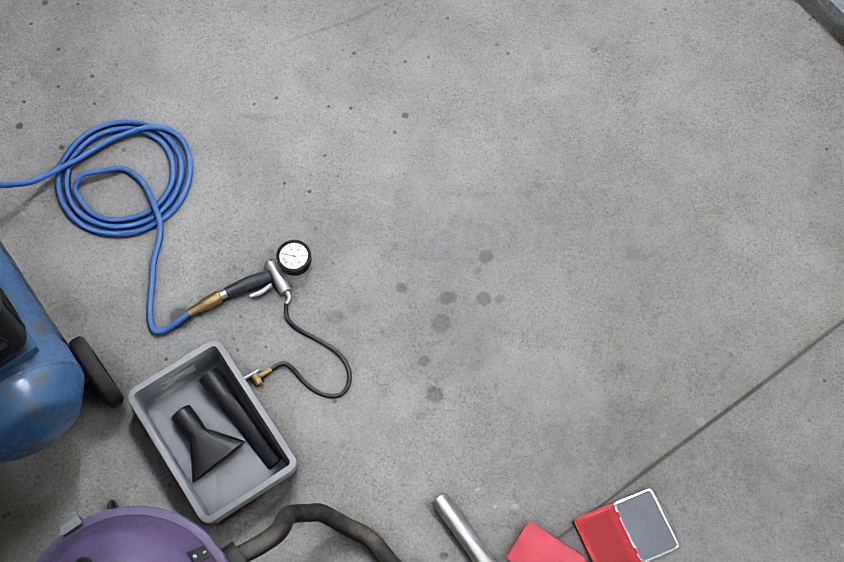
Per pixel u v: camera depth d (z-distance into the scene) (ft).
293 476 7.691
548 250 8.273
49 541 7.545
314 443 7.771
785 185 8.448
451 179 8.483
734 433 7.778
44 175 8.373
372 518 7.586
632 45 8.890
